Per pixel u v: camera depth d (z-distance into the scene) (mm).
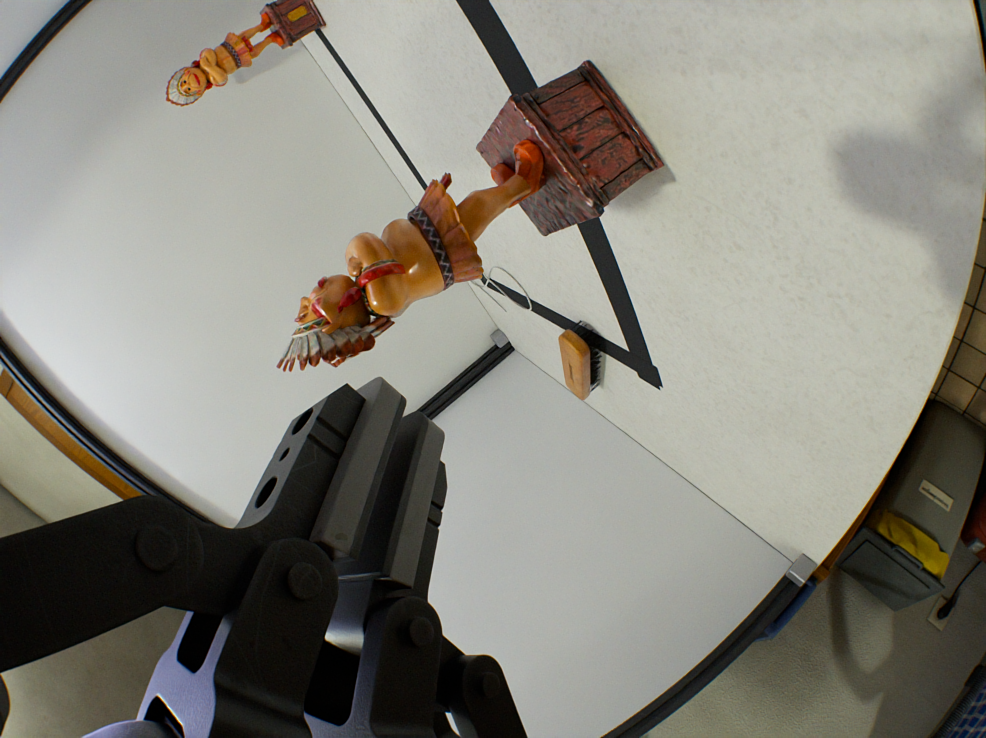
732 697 666
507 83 246
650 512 532
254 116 534
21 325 407
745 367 254
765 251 174
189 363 637
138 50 365
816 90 93
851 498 213
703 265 226
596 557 524
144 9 328
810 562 320
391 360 845
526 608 514
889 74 62
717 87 130
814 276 154
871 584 591
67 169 379
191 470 705
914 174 77
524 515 634
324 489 58
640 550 499
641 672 374
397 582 56
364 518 57
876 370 145
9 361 387
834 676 539
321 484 58
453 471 777
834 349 167
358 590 56
